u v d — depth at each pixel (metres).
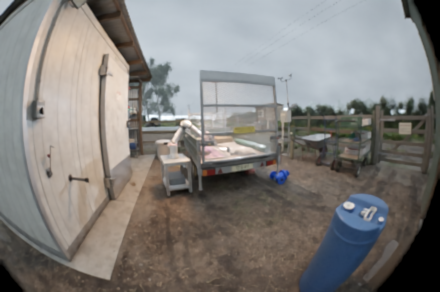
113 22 1.588
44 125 0.656
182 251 0.929
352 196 0.436
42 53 0.541
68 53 0.876
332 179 1.760
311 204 1.322
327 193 1.421
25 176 0.420
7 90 0.365
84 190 1.099
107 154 1.682
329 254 0.293
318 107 9.197
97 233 0.943
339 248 0.258
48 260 0.296
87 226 0.934
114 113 2.023
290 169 2.673
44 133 0.652
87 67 1.273
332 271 0.212
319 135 3.192
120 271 0.585
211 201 1.830
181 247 0.980
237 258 0.812
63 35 0.732
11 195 0.337
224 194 2.009
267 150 2.042
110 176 1.685
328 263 0.264
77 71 1.083
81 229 0.821
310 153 3.603
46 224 0.433
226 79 1.878
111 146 1.843
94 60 1.414
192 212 1.575
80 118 1.199
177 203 1.785
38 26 0.414
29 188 0.423
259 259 0.753
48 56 0.617
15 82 0.394
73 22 0.809
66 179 0.848
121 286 0.440
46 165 0.630
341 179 1.639
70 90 1.000
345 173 1.781
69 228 0.663
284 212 1.333
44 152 0.631
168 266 0.742
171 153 2.178
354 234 0.223
